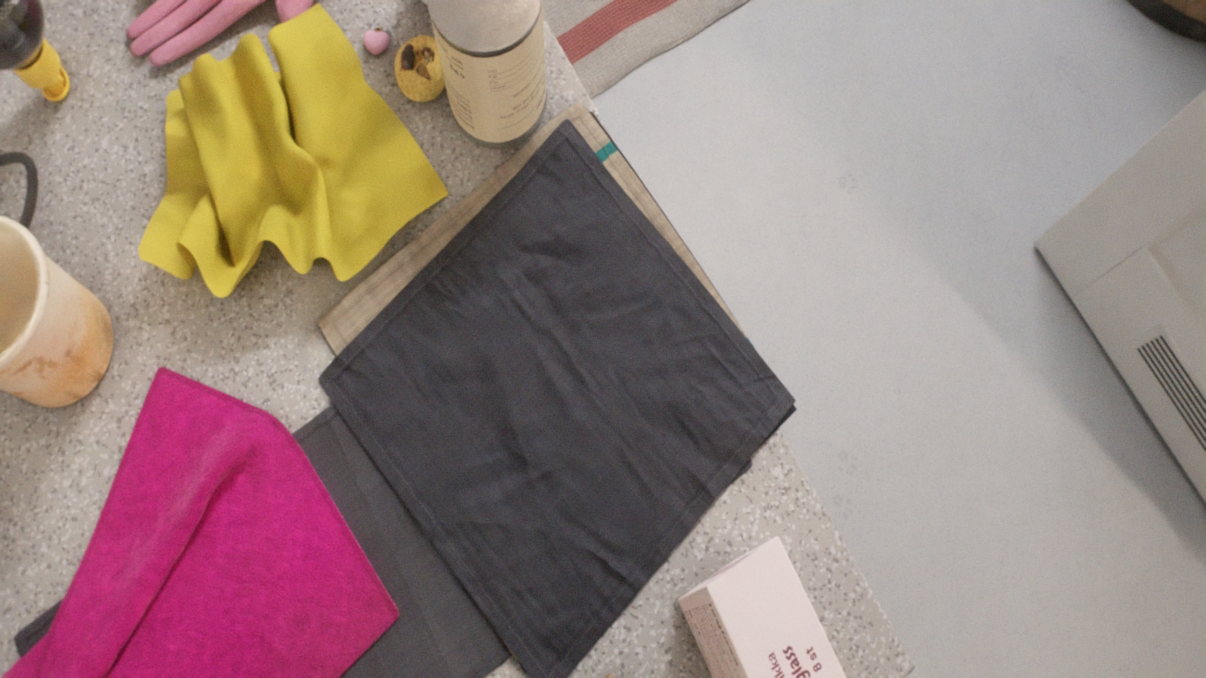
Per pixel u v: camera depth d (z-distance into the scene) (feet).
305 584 1.753
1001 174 5.357
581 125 2.018
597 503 1.809
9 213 1.938
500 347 1.882
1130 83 5.552
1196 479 4.837
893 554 4.762
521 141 2.020
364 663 1.728
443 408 1.849
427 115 2.033
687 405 1.868
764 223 5.218
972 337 5.088
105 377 1.855
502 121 1.918
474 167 2.005
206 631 1.723
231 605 1.737
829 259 5.176
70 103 2.010
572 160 1.983
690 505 1.819
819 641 1.391
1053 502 4.863
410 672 1.727
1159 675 4.649
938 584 4.730
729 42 5.516
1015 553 4.785
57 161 1.973
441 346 1.880
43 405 1.802
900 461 4.891
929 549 4.775
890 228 5.240
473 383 1.864
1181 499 4.892
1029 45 5.593
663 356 1.891
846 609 1.790
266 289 1.916
